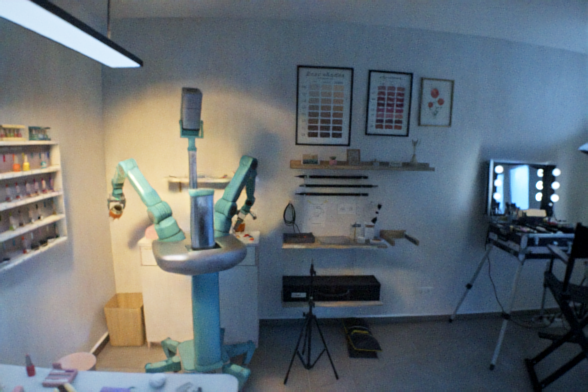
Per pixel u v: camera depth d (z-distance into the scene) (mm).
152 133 2610
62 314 2023
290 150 2714
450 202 2900
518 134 2825
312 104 2648
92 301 2418
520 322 3066
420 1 2080
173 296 2499
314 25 2540
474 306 3124
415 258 2979
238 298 2540
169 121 2602
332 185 2743
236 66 2559
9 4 778
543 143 2859
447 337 2841
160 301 2500
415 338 2830
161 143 2630
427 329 2976
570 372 2284
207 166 2692
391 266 2977
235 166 2708
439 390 2184
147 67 2510
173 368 2050
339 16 2428
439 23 2444
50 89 1864
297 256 2895
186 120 1886
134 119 2578
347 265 2945
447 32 2616
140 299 2804
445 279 3042
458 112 2751
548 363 2414
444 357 2555
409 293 3042
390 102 2688
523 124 2811
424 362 2498
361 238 2645
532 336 2813
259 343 2723
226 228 2073
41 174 1806
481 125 2787
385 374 2362
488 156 2844
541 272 3113
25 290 1678
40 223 1715
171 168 2674
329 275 2896
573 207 3006
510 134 2820
